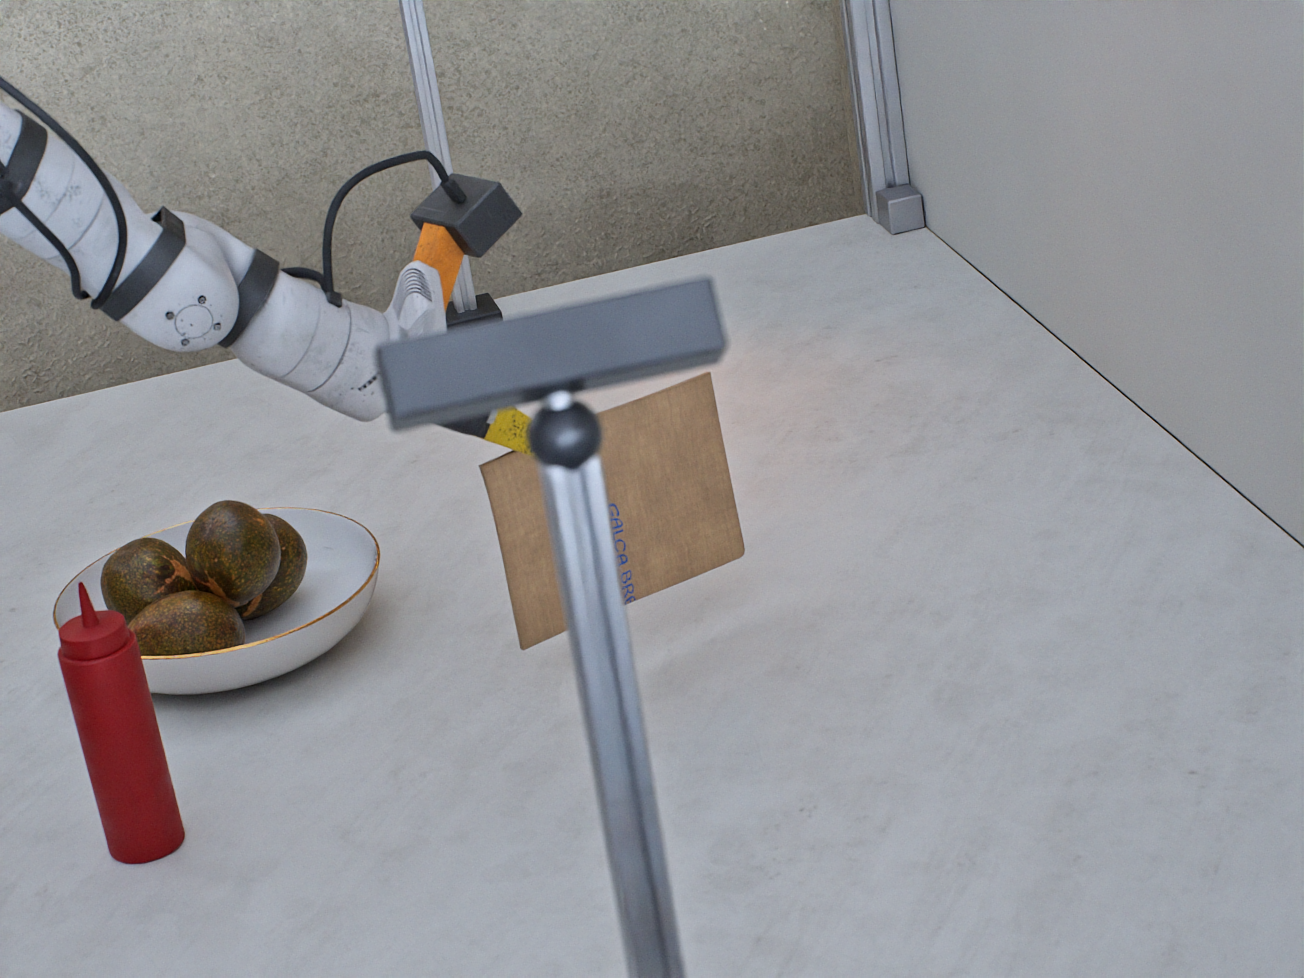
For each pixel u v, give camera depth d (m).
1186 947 1.885
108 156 3.413
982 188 2.903
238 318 2.077
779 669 2.291
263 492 2.739
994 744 2.144
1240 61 2.246
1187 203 2.412
